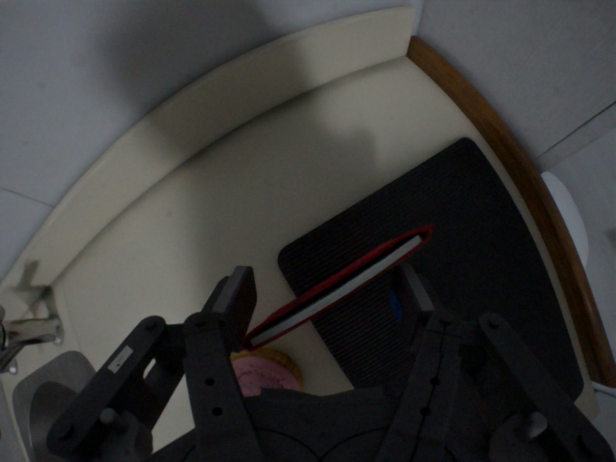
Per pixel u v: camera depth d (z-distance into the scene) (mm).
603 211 434
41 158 108
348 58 197
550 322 144
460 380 148
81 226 183
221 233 198
